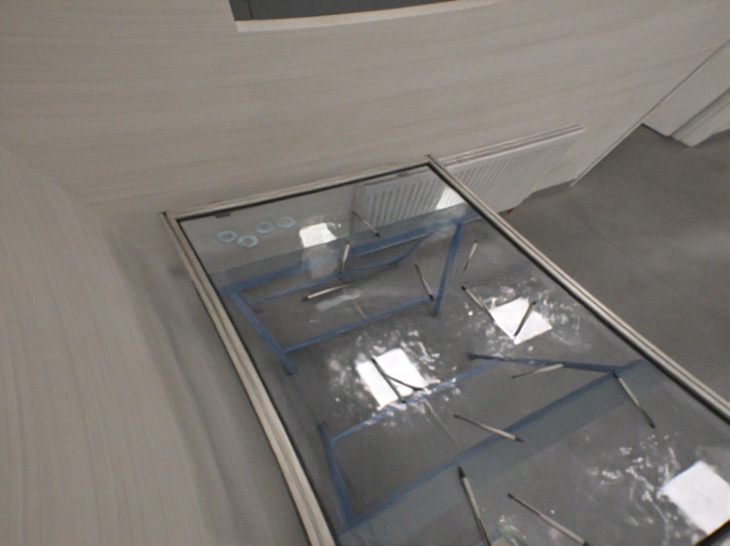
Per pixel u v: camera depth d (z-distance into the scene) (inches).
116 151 30.58
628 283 73.05
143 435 20.66
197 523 21.62
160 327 32.64
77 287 23.26
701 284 74.56
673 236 82.01
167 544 18.40
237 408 41.77
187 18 24.81
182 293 48.42
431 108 41.30
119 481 17.17
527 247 36.11
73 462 15.33
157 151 31.90
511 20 35.92
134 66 25.89
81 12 22.96
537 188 80.38
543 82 46.37
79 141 28.89
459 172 51.28
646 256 77.82
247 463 34.92
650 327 67.39
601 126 65.33
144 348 26.91
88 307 22.97
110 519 15.77
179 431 24.91
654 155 99.09
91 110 27.28
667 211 86.71
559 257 75.44
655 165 96.64
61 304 20.56
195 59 26.85
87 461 16.00
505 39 37.51
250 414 46.14
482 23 34.65
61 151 29.11
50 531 13.29
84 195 33.28
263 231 34.27
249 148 35.42
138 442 19.90
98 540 14.85
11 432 13.62
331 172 43.91
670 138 103.95
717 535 24.12
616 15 42.18
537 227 80.05
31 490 13.28
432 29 32.77
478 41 36.15
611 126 67.19
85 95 26.36
